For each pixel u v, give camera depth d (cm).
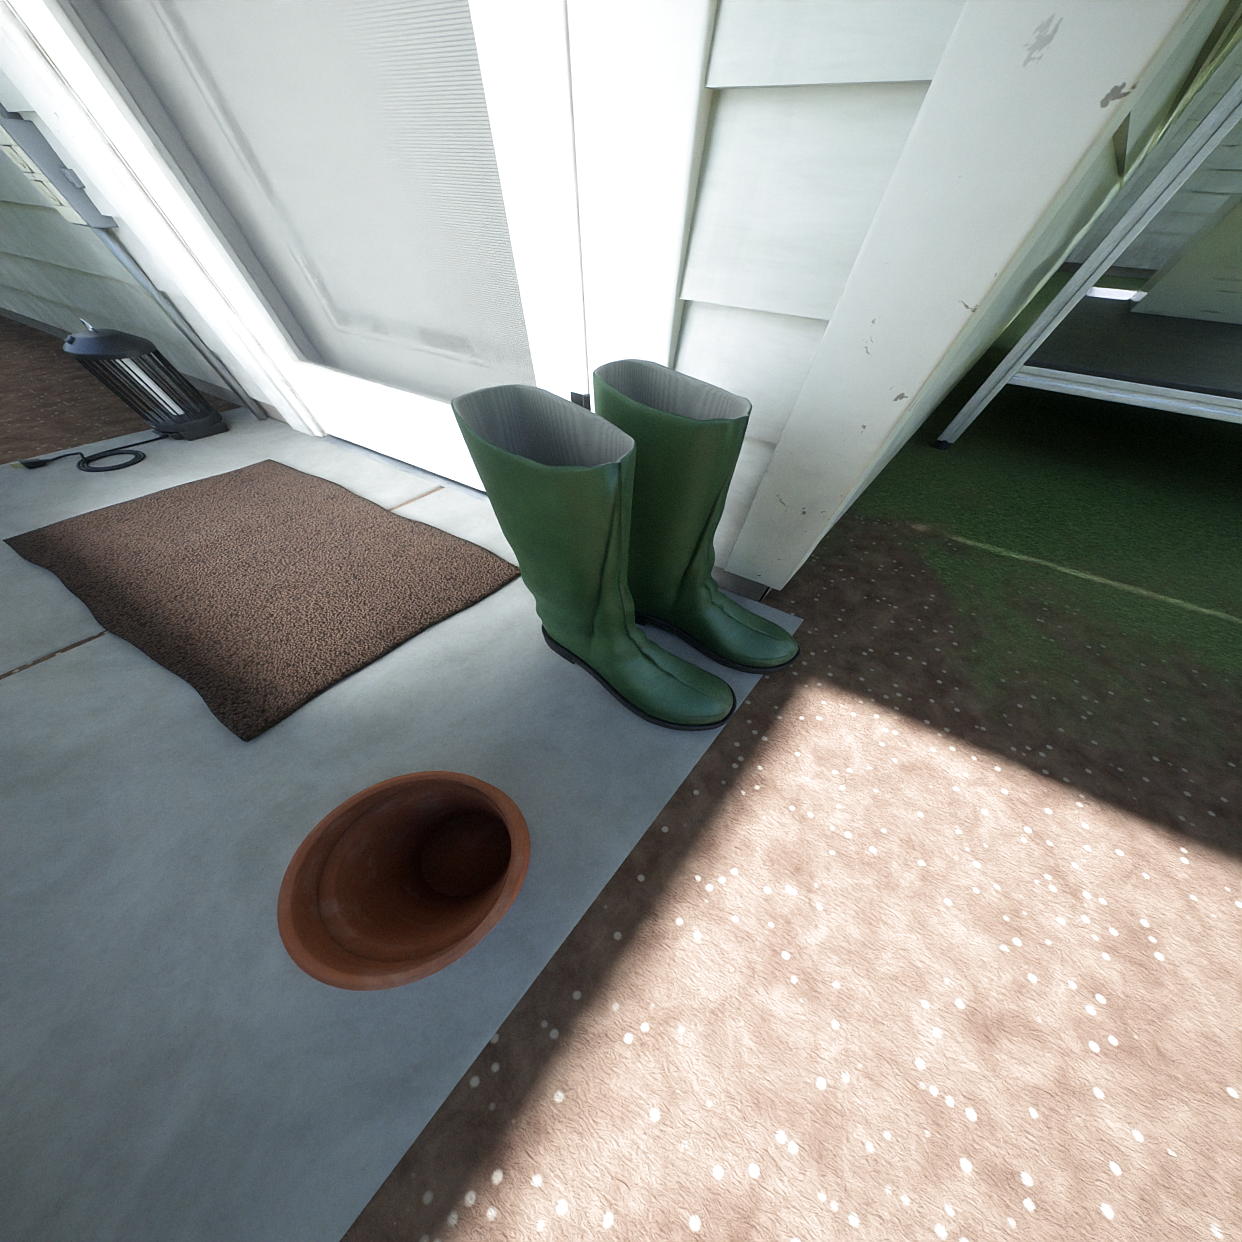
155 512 72.7
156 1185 25.5
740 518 50.9
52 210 75.4
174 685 49.6
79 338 75.1
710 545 43.2
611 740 46.4
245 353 79.3
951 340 27.2
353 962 24.3
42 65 48.7
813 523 44.4
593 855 38.5
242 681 49.4
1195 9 17.2
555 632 48.0
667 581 46.5
